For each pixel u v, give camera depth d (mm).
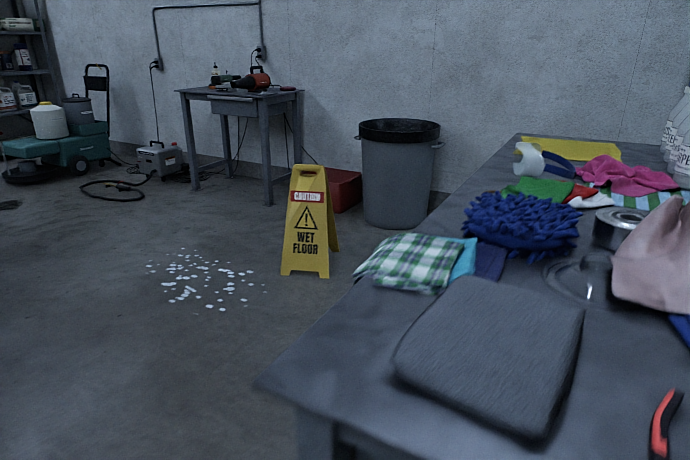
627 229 761
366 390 477
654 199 1035
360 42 3416
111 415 1625
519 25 2873
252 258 2781
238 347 1982
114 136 5206
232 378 1802
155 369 1851
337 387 481
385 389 478
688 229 695
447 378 458
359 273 717
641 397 468
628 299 605
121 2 4458
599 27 2678
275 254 2833
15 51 4966
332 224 2736
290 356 527
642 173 1152
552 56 2843
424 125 3284
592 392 474
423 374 466
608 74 2733
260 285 2478
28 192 3964
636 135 2768
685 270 615
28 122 5492
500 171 1257
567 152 1456
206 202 3726
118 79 4851
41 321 2163
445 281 653
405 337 506
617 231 772
